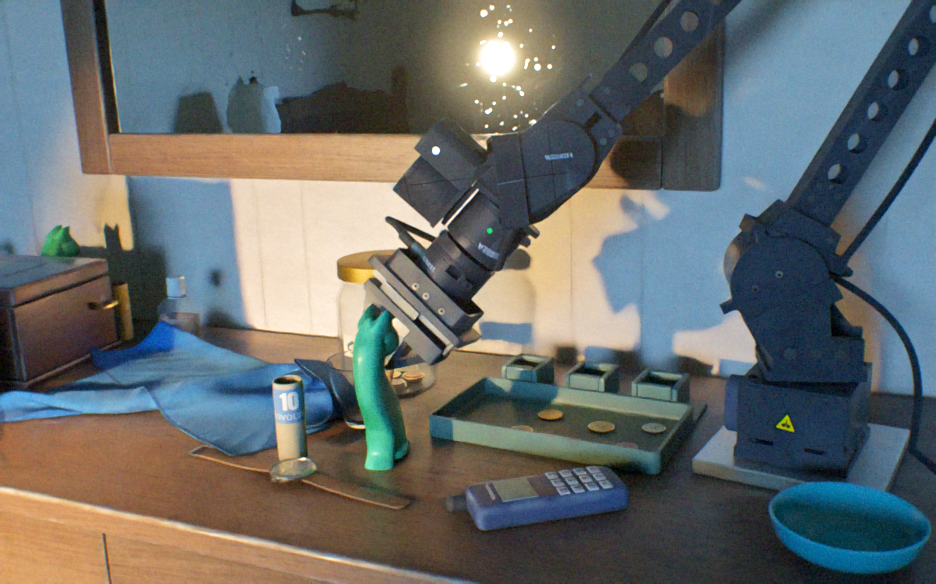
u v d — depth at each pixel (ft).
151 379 3.436
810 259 2.368
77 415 3.129
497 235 2.508
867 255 3.062
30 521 2.653
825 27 2.956
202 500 2.498
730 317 3.283
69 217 4.378
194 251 4.138
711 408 3.019
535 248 3.508
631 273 3.386
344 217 3.799
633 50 2.385
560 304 3.521
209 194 4.035
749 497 2.421
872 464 2.485
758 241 2.374
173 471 2.680
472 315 2.555
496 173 2.391
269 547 2.274
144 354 3.731
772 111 3.074
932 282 3.005
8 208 4.518
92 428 3.014
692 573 2.081
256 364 3.523
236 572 2.388
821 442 2.418
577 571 2.104
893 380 3.120
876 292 3.077
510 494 2.322
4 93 4.358
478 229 2.508
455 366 3.498
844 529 2.206
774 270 2.386
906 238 3.005
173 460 2.754
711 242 3.249
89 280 3.719
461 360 3.564
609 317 3.457
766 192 3.140
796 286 2.388
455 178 2.482
